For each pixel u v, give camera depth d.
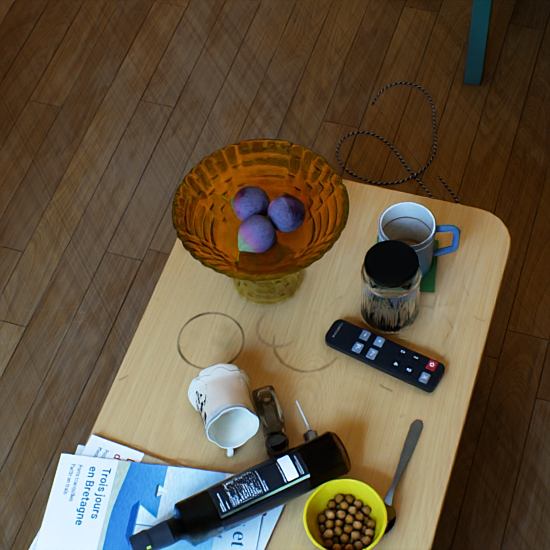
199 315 1.753
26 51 2.623
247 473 1.538
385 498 1.571
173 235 2.330
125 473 1.609
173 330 1.742
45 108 2.529
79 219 2.364
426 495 1.581
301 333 1.727
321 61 2.558
